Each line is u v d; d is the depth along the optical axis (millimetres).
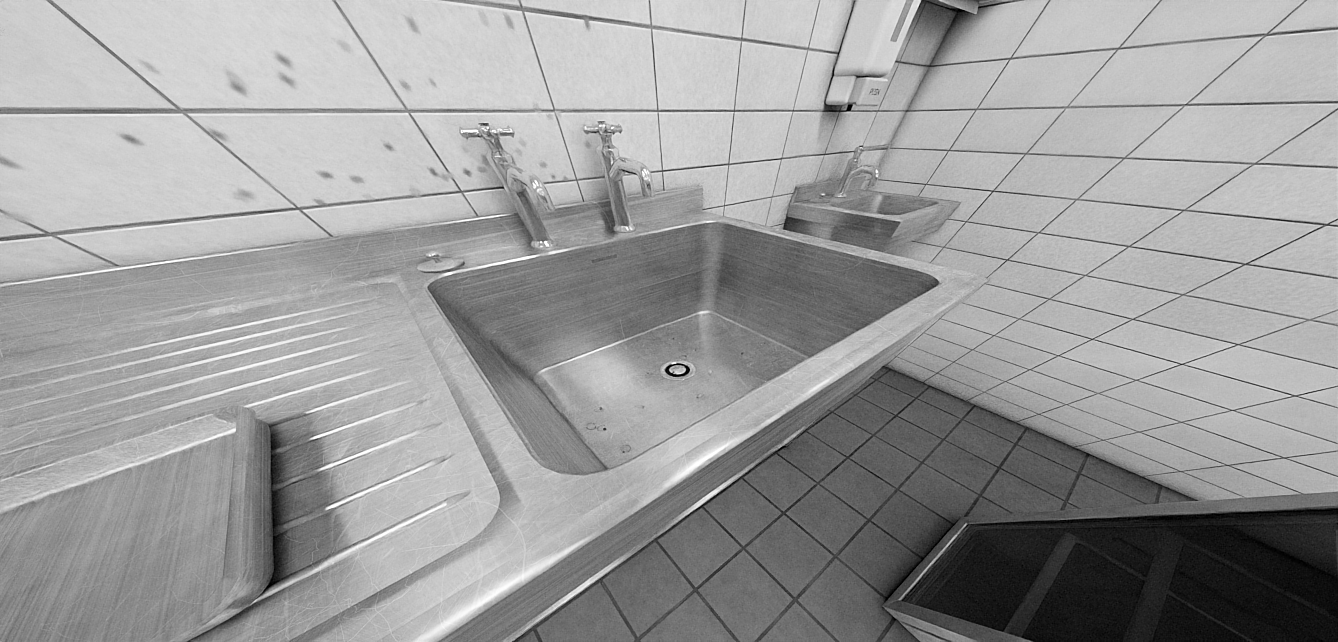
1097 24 587
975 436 1144
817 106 665
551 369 668
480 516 168
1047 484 993
